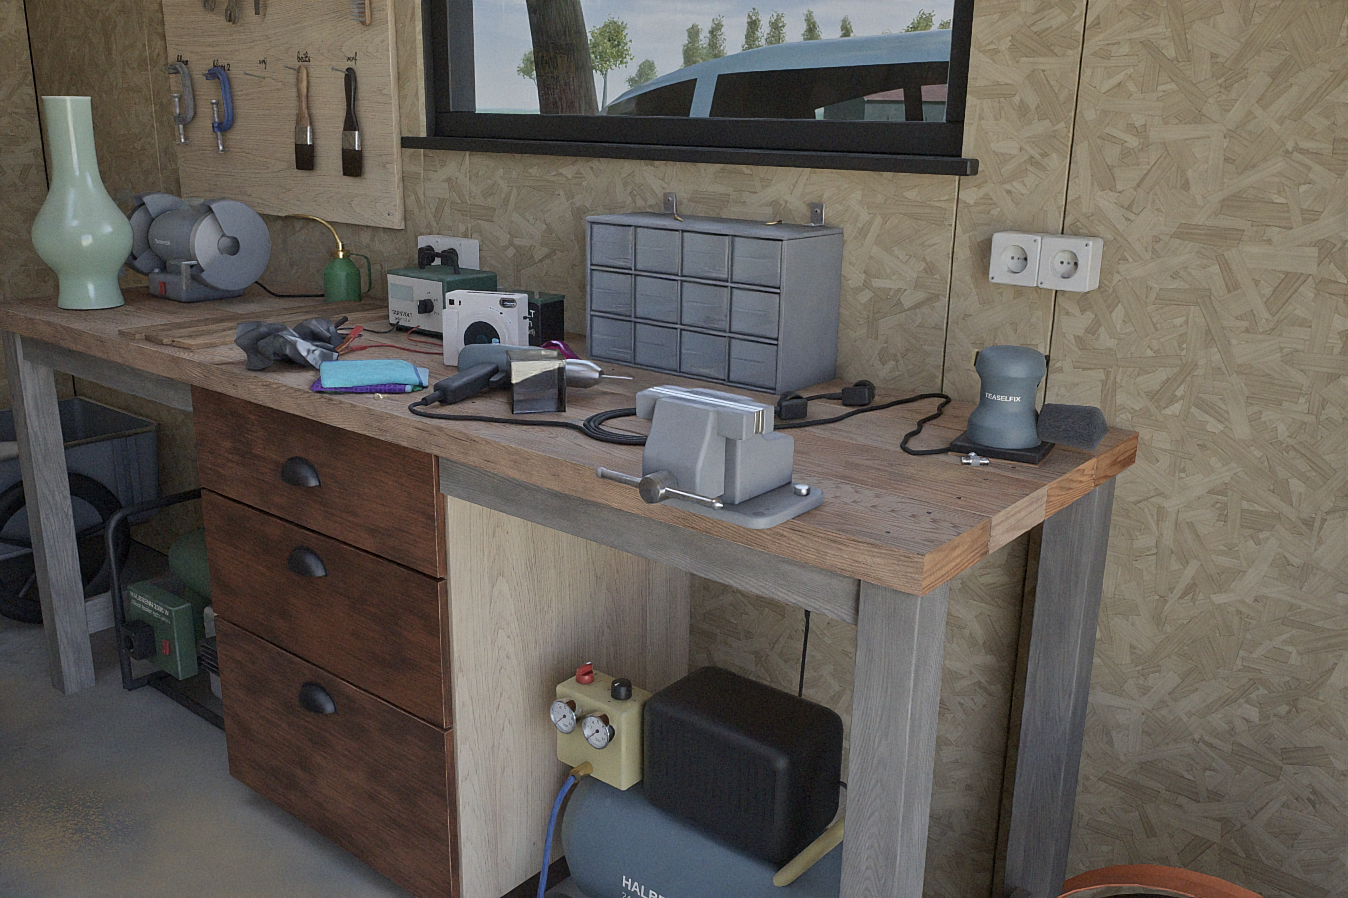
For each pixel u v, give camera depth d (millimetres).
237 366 1917
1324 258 1422
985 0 1619
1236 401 1519
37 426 2534
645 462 1212
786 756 1564
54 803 2285
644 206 2079
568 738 1794
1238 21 1428
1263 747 1589
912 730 1235
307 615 1957
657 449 1204
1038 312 1663
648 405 1234
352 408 1701
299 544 1926
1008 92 1625
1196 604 1606
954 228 1722
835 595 1264
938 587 1217
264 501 1969
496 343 1788
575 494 1439
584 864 1794
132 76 3096
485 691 1819
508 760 1891
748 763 1586
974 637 1837
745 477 1234
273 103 2683
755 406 1190
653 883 1708
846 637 1994
